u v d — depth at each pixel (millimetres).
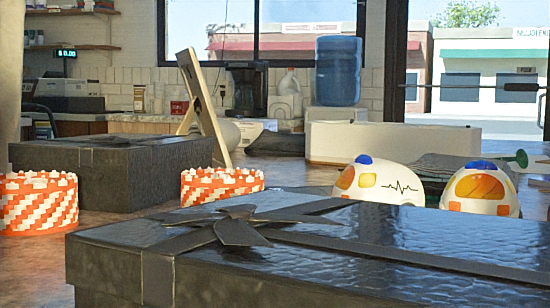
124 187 767
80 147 777
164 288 275
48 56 4399
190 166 923
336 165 1284
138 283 284
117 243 291
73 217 690
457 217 365
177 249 278
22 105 2752
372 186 706
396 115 3889
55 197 662
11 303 445
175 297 273
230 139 1499
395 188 710
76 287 313
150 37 4153
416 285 234
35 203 649
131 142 824
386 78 3754
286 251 281
